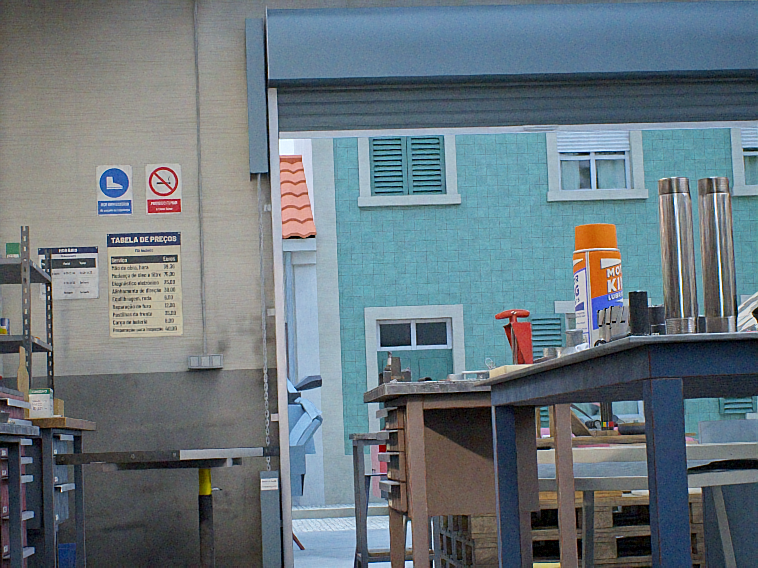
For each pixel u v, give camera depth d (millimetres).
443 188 21938
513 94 9699
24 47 9602
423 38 9438
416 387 4289
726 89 9799
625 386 2293
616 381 2185
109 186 9562
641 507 8998
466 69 9440
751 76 9778
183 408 9476
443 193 21932
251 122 9358
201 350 9515
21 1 9626
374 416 21520
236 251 9584
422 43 9435
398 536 4975
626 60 9516
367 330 21619
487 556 7778
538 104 9703
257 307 9562
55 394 9428
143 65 9645
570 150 22175
